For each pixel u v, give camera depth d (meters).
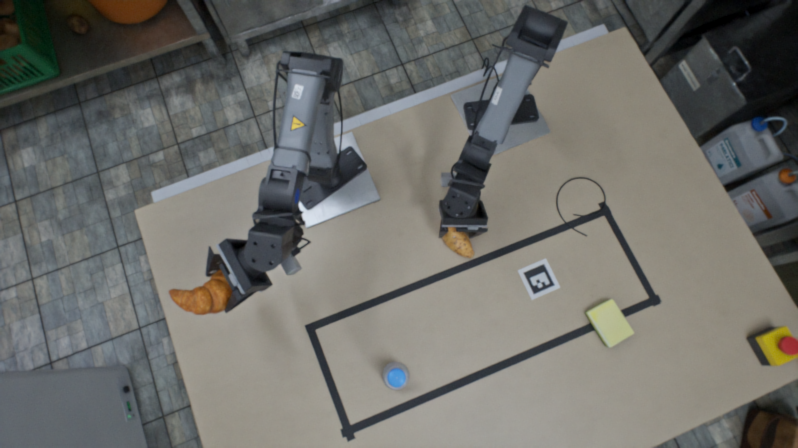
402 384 1.046
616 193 1.270
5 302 1.913
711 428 1.813
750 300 1.203
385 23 2.242
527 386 1.149
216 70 2.176
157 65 2.180
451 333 1.178
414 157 1.292
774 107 2.101
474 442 1.117
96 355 1.865
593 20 2.253
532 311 1.193
